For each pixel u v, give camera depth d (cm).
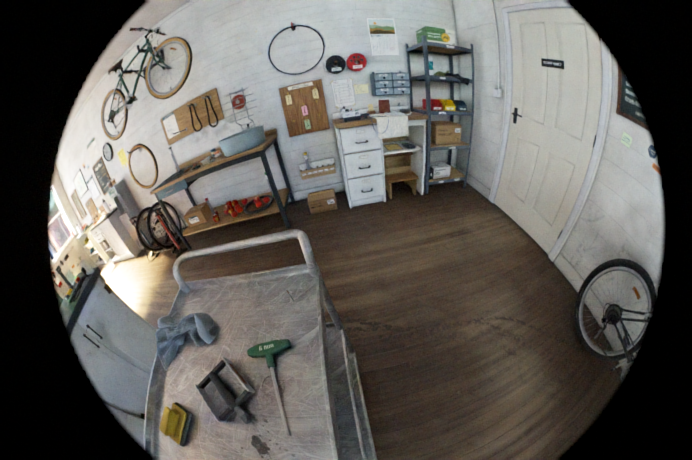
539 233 128.5
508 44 87.5
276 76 153.2
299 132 193.4
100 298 40.2
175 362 25.4
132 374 41.1
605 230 59.8
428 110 159.9
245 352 30.0
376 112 193.0
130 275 159.4
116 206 163.5
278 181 224.5
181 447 9.9
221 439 14.8
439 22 130.2
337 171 230.7
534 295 98.1
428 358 87.3
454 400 65.4
